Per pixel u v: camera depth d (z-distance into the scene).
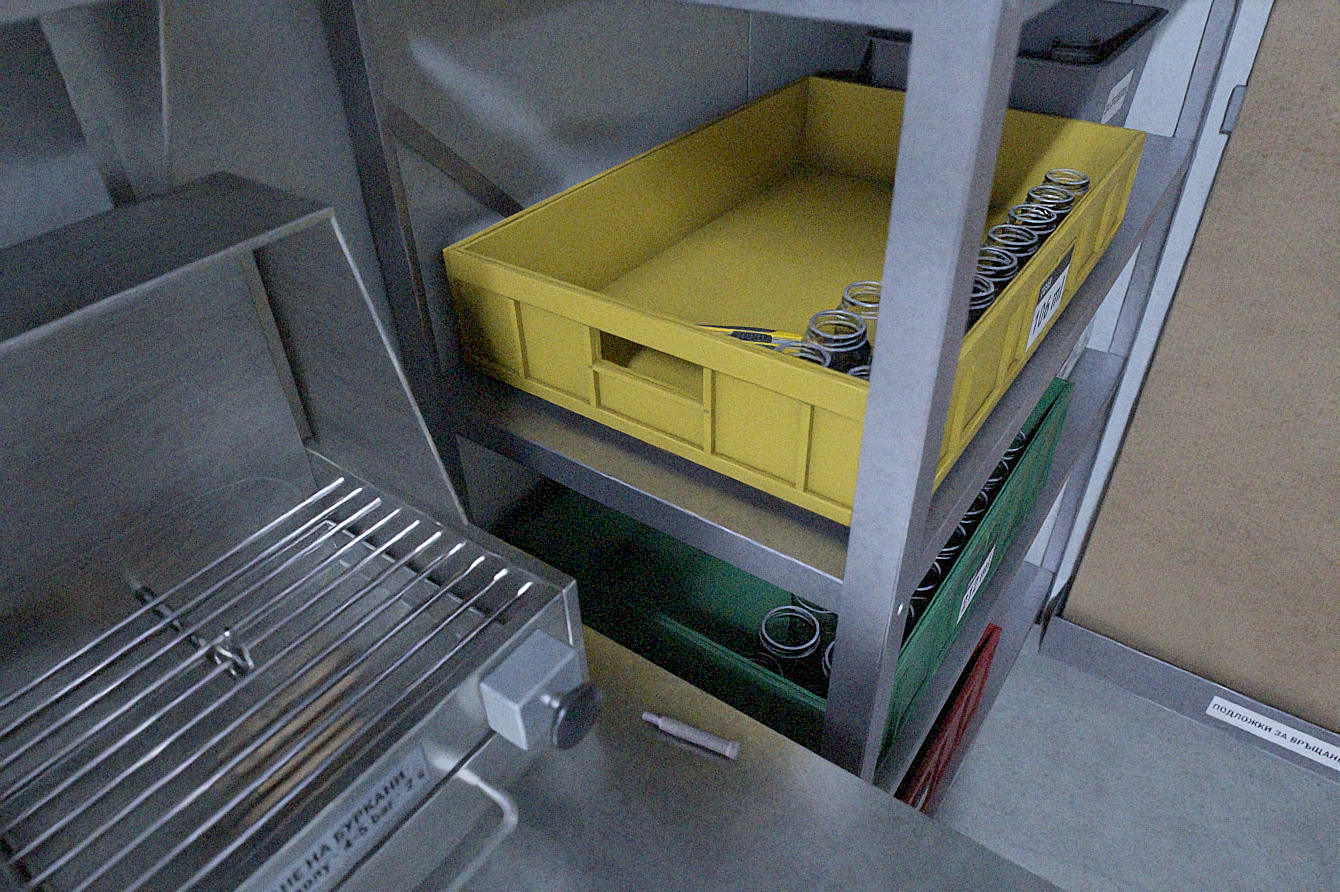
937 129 0.379
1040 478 1.155
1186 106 1.208
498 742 0.508
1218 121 1.208
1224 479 1.395
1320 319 1.217
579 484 0.683
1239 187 1.206
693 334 0.583
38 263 0.426
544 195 0.819
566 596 0.520
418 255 0.720
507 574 0.545
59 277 0.413
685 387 0.729
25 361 0.460
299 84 0.585
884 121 1.045
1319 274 1.194
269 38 0.557
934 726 1.454
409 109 0.664
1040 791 1.493
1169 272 1.349
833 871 0.494
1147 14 1.155
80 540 0.518
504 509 0.930
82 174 0.494
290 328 0.569
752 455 0.617
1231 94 1.183
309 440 0.640
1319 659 1.430
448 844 0.500
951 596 0.836
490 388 0.753
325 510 0.592
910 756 0.867
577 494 0.961
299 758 0.546
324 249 0.495
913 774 1.385
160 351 0.521
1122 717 1.606
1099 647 1.635
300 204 0.476
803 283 0.873
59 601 0.519
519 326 0.692
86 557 0.524
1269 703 1.517
